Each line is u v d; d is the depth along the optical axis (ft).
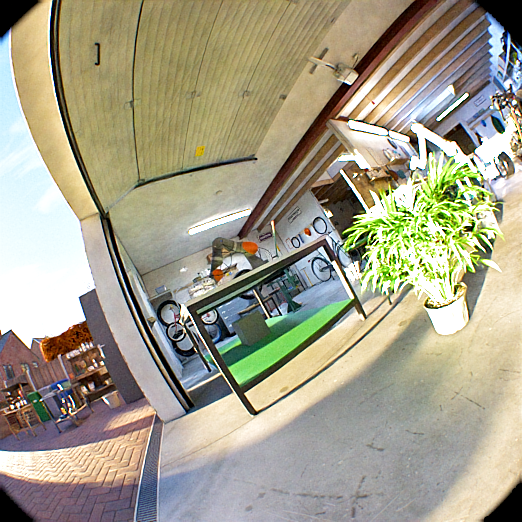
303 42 3.771
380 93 7.293
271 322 9.202
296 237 20.908
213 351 3.785
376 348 3.683
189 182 9.315
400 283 6.273
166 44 2.584
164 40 2.453
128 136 4.539
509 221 3.041
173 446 3.242
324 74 5.867
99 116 3.111
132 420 5.578
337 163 17.614
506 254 2.379
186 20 2.147
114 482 1.855
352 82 6.001
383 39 3.904
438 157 13.427
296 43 3.775
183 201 10.576
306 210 18.572
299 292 22.282
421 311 3.718
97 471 2.179
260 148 9.525
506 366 0.933
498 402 0.709
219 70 4.046
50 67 1.082
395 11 2.206
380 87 6.978
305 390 3.718
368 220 3.382
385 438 1.534
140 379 4.863
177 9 1.751
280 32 3.268
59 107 1.878
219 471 2.137
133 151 5.221
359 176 7.133
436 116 12.159
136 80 3.125
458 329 2.242
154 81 3.448
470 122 10.522
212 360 7.323
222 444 2.918
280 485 1.542
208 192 11.110
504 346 1.162
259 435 2.850
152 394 4.836
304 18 2.829
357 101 8.288
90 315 8.865
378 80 6.762
